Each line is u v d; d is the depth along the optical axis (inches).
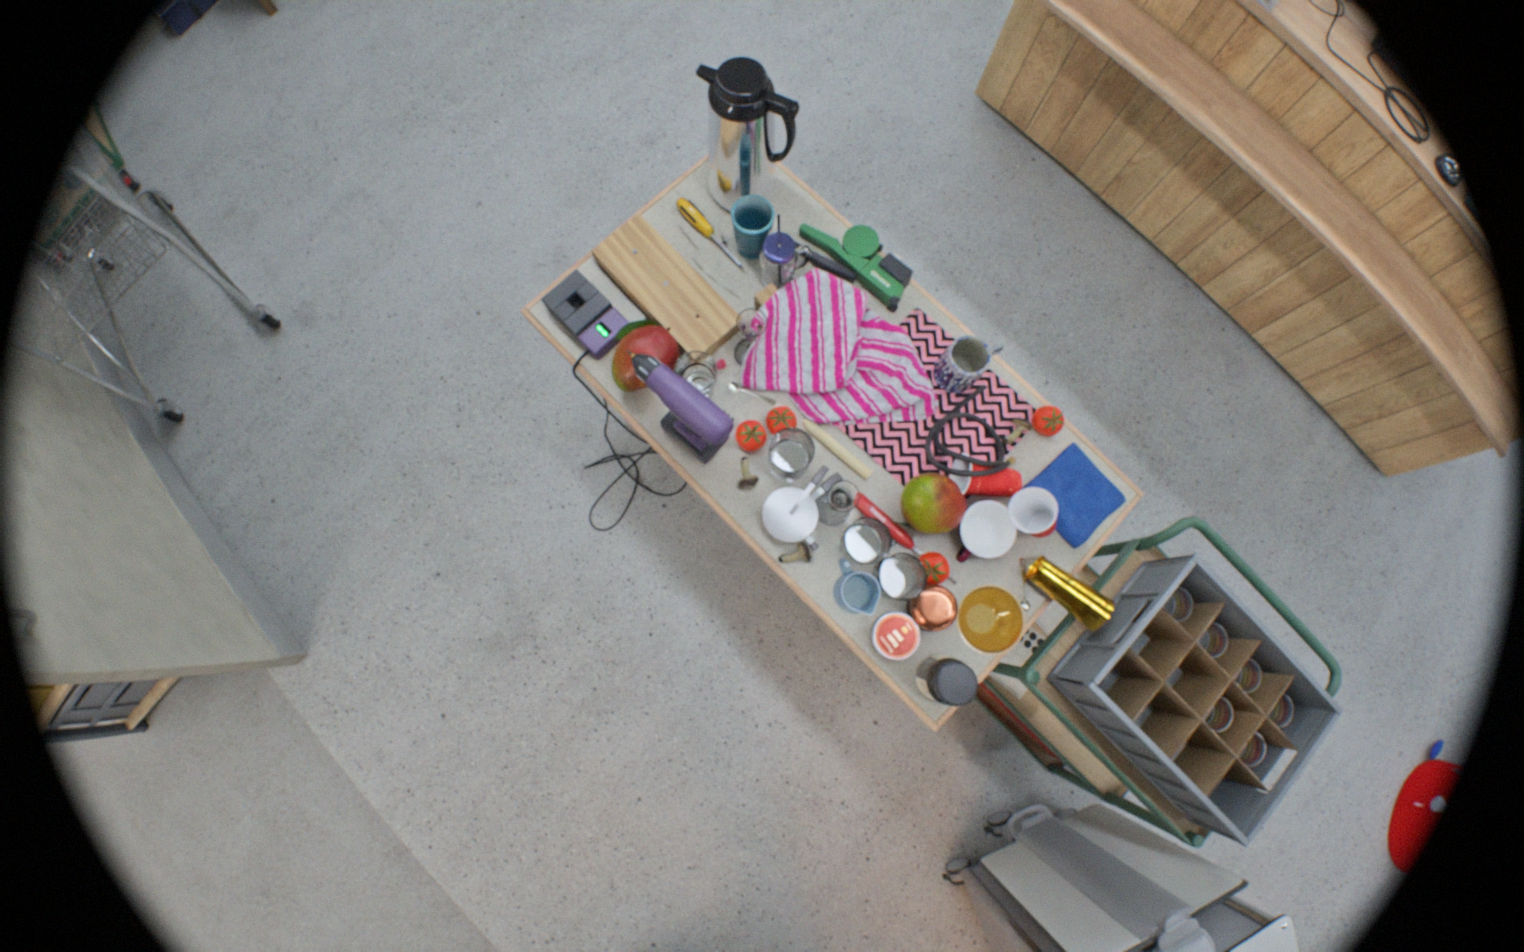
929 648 45.46
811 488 45.17
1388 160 53.54
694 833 71.63
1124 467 80.74
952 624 45.80
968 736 74.16
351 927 68.40
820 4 94.20
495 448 79.89
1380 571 78.57
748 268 50.89
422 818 71.22
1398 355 67.12
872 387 48.45
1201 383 83.19
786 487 45.76
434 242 85.29
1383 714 74.81
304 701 73.44
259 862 69.44
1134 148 77.11
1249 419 82.35
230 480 78.49
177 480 76.30
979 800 72.75
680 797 72.38
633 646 75.56
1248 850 71.57
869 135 89.51
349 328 82.73
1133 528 79.23
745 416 48.53
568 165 87.83
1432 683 75.56
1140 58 61.71
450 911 69.22
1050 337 83.99
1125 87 71.81
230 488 78.29
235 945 67.09
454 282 84.16
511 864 70.49
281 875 69.26
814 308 48.80
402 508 78.23
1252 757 43.58
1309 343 76.65
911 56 92.49
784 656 75.62
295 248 84.99
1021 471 48.05
